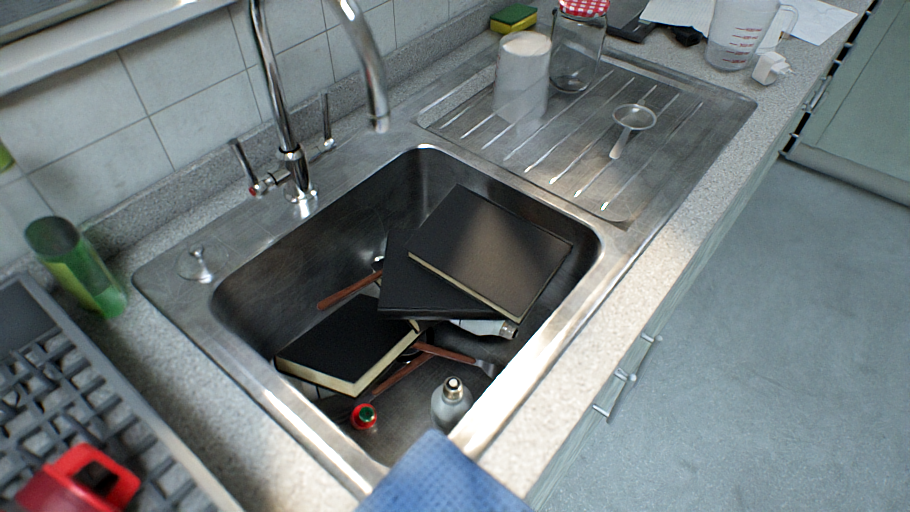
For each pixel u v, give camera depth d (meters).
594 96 1.000
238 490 0.528
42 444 0.557
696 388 1.589
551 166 0.865
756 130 0.925
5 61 0.543
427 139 0.900
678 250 0.740
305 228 0.783
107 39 0.586
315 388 0.768
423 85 1.015
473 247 0.762
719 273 1.882
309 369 0.728
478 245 0.763
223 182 0.812
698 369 1.631
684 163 0.861
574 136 0.918
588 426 1.128
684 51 1.105
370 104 0.550
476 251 0.758
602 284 0.696
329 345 0.766
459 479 0.524
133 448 0.543
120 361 0.622
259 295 0.770
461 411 0.730
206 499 0.522
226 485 0.531
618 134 0.922
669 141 0.910
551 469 0.929
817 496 1.388
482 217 0.785
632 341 0.643
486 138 0.913
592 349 0.635
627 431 1.501
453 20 1.062
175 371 0.614
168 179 0.743
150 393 0.596
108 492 0.526
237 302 0.742
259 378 0.606
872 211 2.092
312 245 0.811
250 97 0.793
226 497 0.430
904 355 1.666
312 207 0.790
